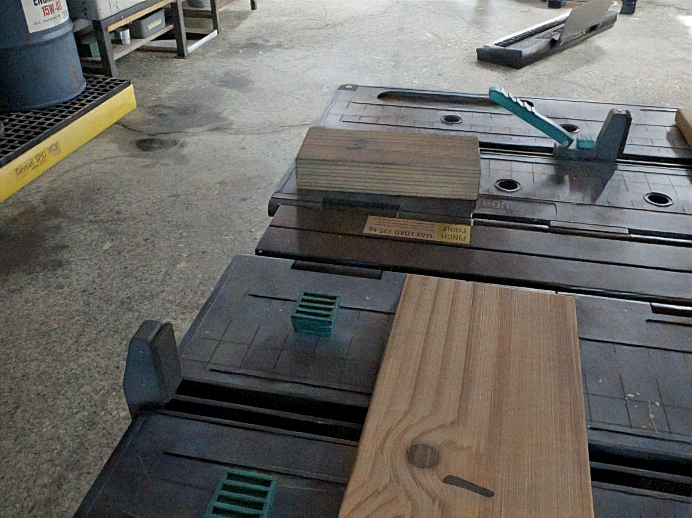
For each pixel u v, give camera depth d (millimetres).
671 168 754
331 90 3573
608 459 427
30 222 2404
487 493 368
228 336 510
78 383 1717
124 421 1608
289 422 446
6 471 1485
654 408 448
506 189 713
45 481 1463
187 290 2056
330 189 707
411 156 696
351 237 631
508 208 679
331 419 462
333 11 5045
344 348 499
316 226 648
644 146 806
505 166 760
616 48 4223
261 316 531
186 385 474
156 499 388
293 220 658
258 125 3165
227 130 3114
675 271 586
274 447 420
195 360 487
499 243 622
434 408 422
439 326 490
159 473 403
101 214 2452
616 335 511
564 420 414
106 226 2380
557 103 928
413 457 390
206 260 2196
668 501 387
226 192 2596
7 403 1658
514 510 360
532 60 3917
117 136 3056
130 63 3972
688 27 4647
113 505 385
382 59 4034
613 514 379
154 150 2925
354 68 3888
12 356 1803
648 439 425
